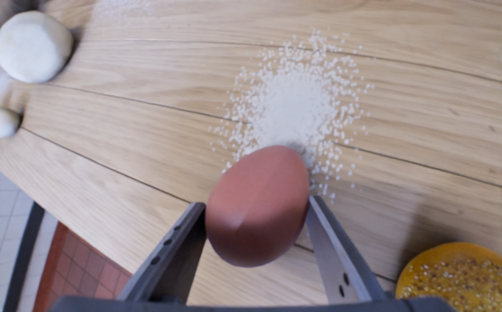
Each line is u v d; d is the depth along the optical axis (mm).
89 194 170
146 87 178
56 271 1311
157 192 150
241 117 144
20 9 281
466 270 70
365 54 129
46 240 1220
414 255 99
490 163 96
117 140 174
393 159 112
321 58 136
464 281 68
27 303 1152
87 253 1259
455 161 102
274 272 116
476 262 71
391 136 114
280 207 70
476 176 97
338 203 115
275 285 114
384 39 128
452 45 114
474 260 72
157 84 175
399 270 99
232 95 150
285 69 142
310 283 110
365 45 130
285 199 72
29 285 1152
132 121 174
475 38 111
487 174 96
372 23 132
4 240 977
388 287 99
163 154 156
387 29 128
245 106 145
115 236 153
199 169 144
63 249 1331
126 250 147
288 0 156
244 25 163
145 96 176
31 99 242
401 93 118
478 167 98
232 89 151
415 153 109
